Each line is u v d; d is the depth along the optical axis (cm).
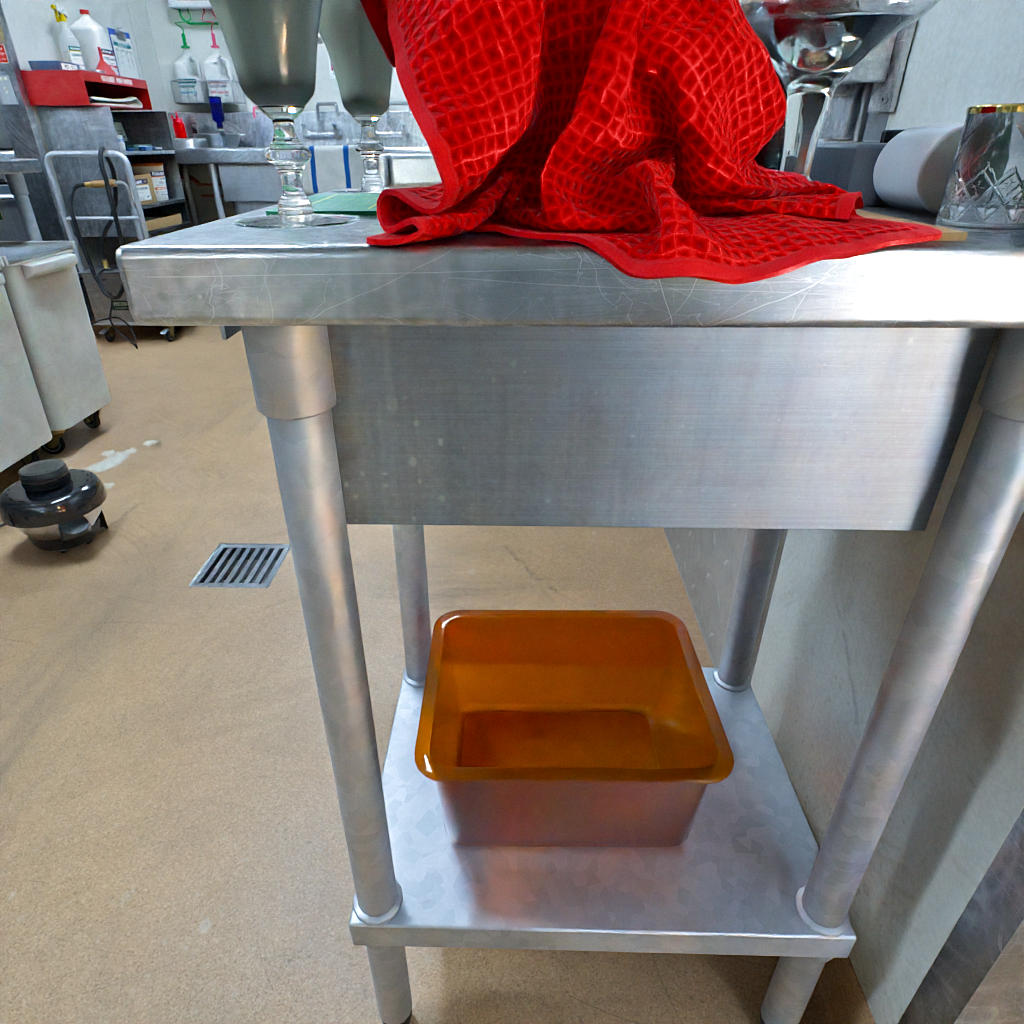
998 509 42.3
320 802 107.1
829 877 62.7
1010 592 52.6
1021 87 51.8
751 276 29.8
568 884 70.0
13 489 166.6
